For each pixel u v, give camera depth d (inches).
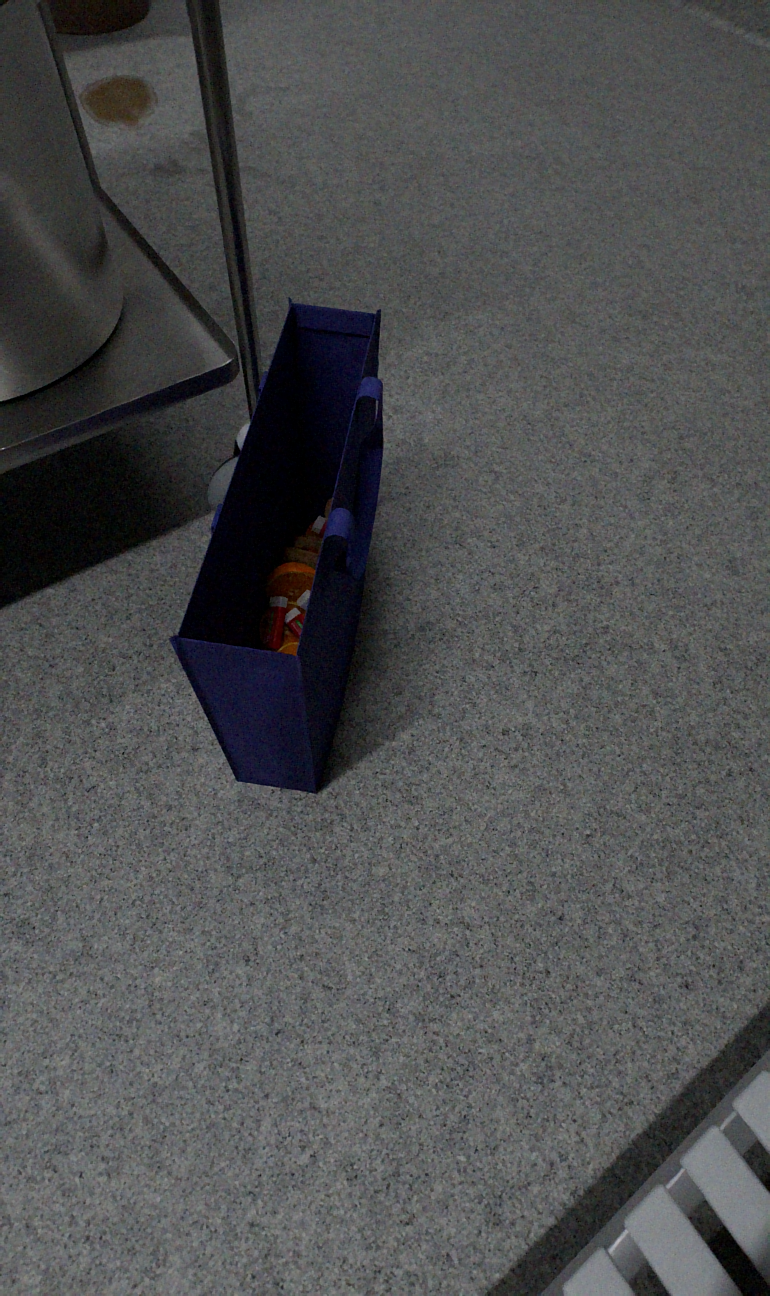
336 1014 26.49
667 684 34.51
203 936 27.70
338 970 27.28
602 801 31.27
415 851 29.77
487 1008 26.82
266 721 23.05
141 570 36.67
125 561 36.93
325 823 30.22
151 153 58.72
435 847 29.90
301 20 74.27
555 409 44.50
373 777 31.38
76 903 28.12
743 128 65.78
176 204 54.86
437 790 31.20
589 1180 24.22
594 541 39.02
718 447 43.35
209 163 58.29
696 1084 25.83
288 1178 23.89
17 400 28.77
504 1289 22.66
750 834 30.78
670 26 77.80
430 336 47.75
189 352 30.79
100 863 28.96
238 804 30.49
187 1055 25.60
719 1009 27.15
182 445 41.46
